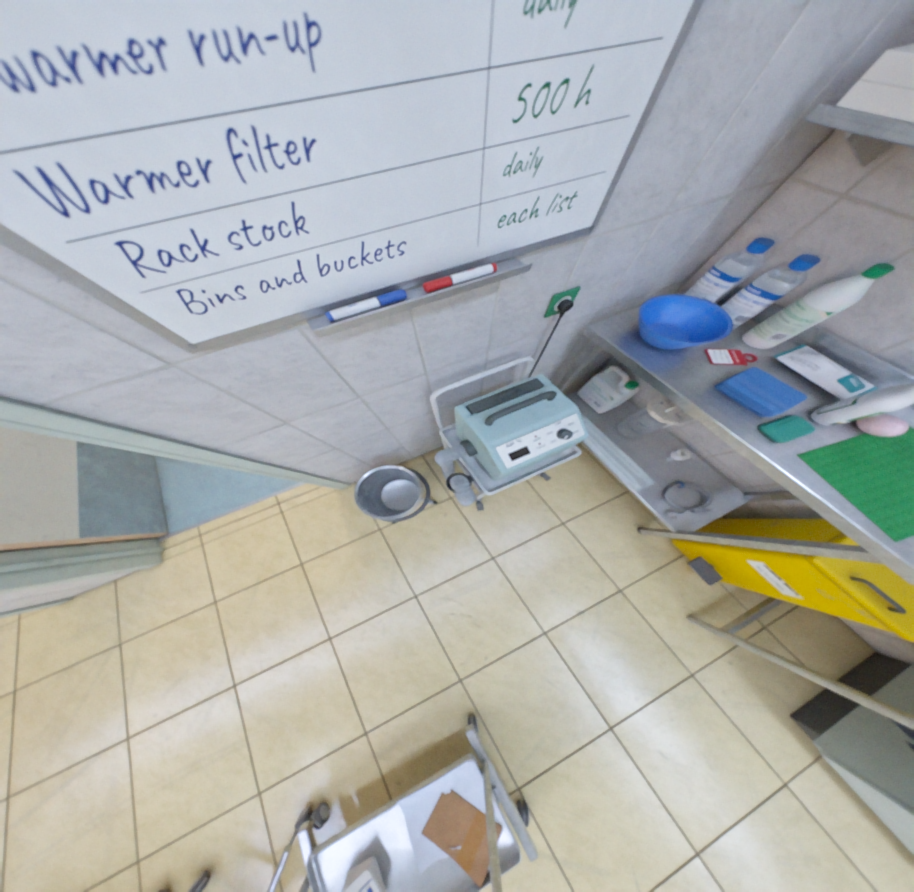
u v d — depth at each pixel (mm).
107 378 401
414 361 687
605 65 298
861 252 612
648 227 592
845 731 925
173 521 1447
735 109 426
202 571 1330
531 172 369
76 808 983
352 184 301
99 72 188
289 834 939
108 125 207
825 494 579
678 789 959
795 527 954
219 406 548
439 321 589
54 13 166
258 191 275
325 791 983
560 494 1448
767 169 580
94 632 1228
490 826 729
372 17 212
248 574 1318
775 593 960
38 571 973
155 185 244
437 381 836
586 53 283
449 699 1086
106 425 467
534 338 842
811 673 766
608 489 1452
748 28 335
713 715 1042
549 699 1077
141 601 1279
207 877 900
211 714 1088
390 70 240
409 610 1229
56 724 1089
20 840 952
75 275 276
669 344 720
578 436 762
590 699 1076
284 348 484
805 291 714
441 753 1018
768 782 959
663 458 1264
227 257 314
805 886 857
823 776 962
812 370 695
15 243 242
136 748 1050
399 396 822
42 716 1102
